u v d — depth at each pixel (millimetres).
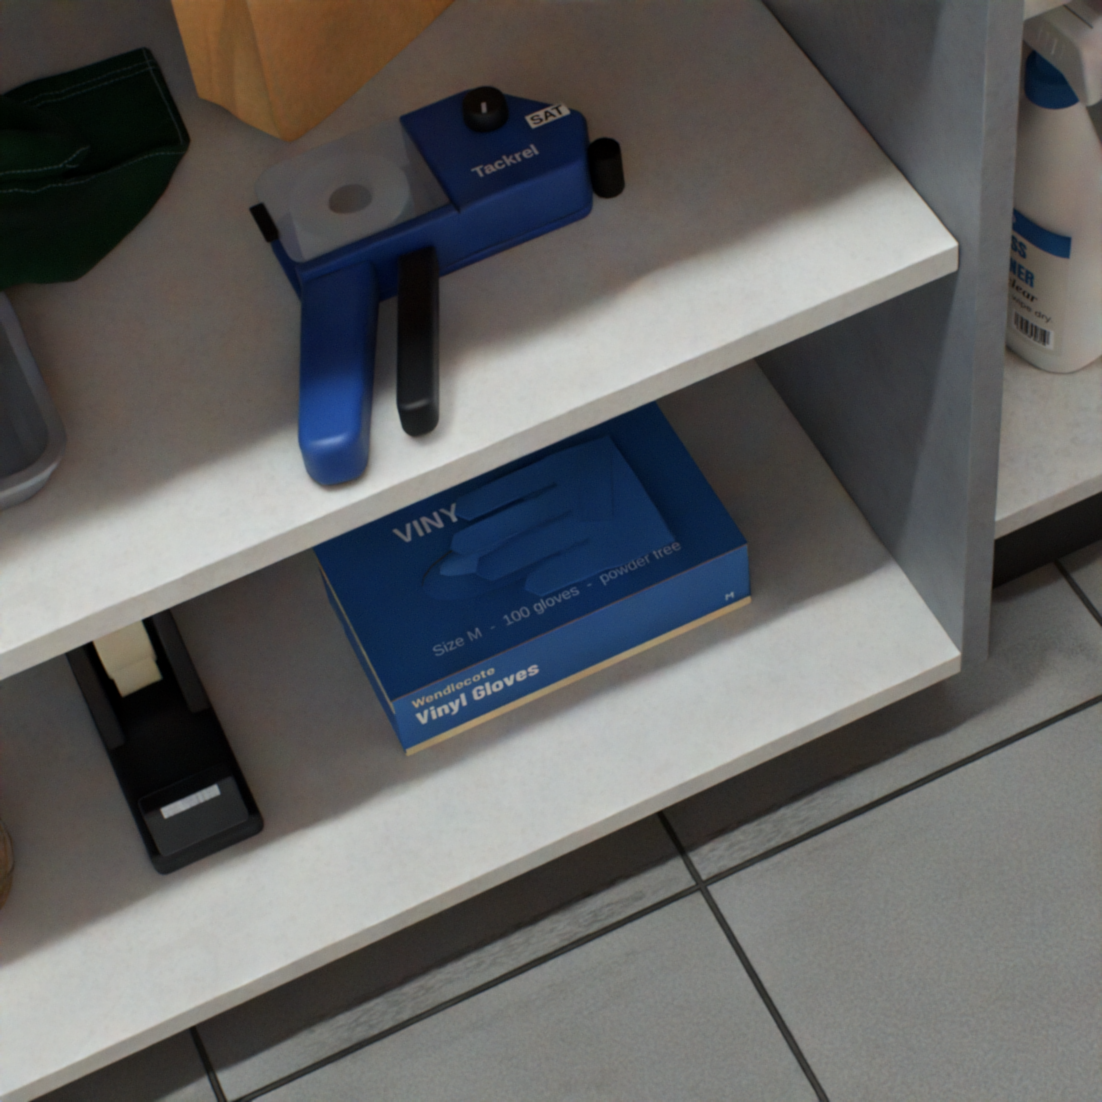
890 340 1293
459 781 1378
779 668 1400
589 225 1180
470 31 1273
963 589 1345
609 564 1372
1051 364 1476
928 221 1158
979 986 1378
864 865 1432
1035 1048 1352
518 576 1389
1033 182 1383
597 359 1129
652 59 1246
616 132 1217
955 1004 1373
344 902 1339
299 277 1134
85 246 1177
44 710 1437
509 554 1383
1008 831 1435
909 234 1155
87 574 1085
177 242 1203
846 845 1441
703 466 1494
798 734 1379
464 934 1432
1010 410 1471
